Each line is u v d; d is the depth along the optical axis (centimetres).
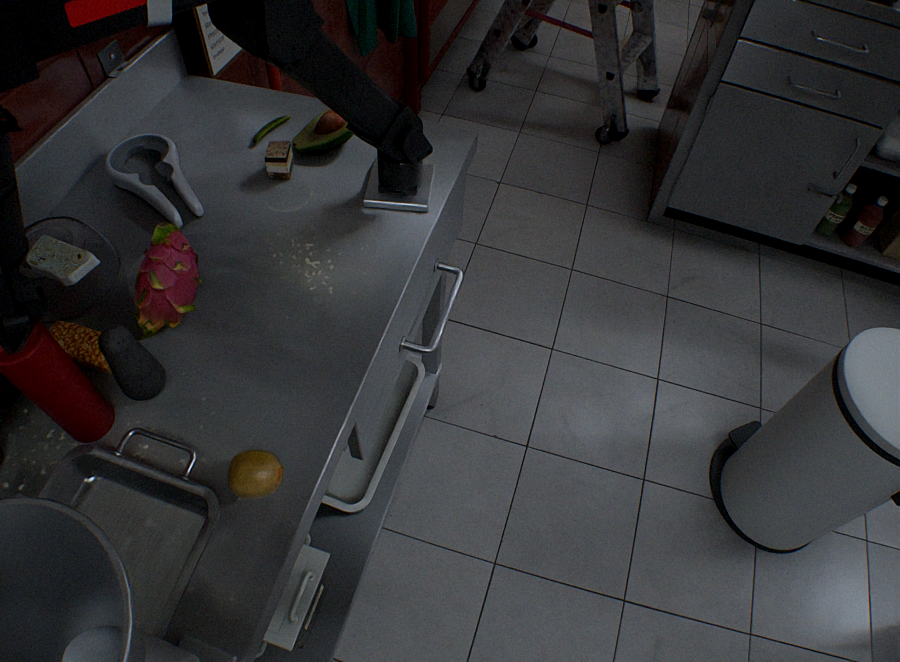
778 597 137.1
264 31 45.8
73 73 77.6
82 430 57.8
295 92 144.2
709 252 202.9
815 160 167.0
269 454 57.3
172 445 57.3
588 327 181.5
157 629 47.3
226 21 47.9
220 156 87.2
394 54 204.5
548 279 191.4
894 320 190.5
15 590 30.4
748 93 158.2
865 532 147.2
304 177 85.1
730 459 152.4
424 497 148.9
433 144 90.6
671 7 312.1
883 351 107.5
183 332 68.9
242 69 118.7
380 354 70.7
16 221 39.9
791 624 133.4
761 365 176.9
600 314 184.5
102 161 85.8
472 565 139.7
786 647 130.3
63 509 27.5
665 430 162.7
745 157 174.5
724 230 207.7
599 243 201.8
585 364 173.9
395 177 79.0
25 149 73.7
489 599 135.3
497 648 129.0
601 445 159.4
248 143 89.1
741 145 171.8
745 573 140.4
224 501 57.8
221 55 102.0
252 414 63.5
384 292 73.8
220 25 48.9
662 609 135.1
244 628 51.1
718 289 193.3
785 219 187.0
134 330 68.7
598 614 134.1
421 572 138.2
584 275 193.2
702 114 170.0
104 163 85.6
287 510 57.7
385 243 78.4
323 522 124.0
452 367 171.0
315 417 63.7
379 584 136.0
